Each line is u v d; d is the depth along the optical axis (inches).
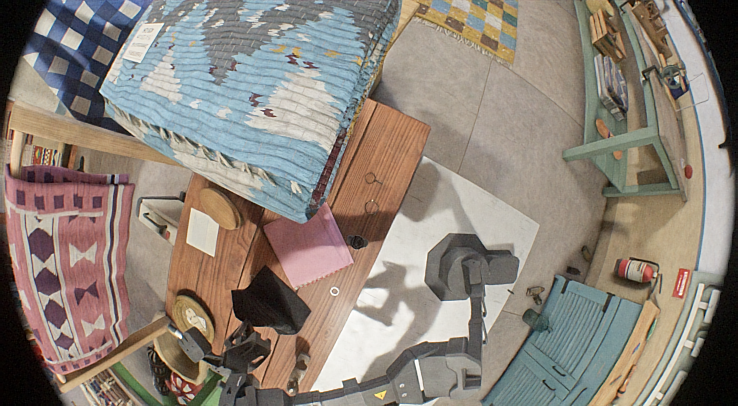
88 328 5.77
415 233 25.01
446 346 9.93
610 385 11.48
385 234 21.26
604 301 23.23
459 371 8.70
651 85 14.54
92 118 8.09
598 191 42.41
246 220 21.21
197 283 20.92
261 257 21.05
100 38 5.82
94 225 8.09
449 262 22.46
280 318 19.08
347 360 24.16
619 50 29.19
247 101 5.88
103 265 9.11
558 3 45.70
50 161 22.77
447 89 43.02
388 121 21.76
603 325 20.69
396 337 24.38
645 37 13.10
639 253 25.20
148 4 8.42
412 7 20.88
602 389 11.96
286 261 20.69
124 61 6.07
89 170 41.57
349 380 9.59
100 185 8.28
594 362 17.82
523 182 42.28
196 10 6.05
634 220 29.82
